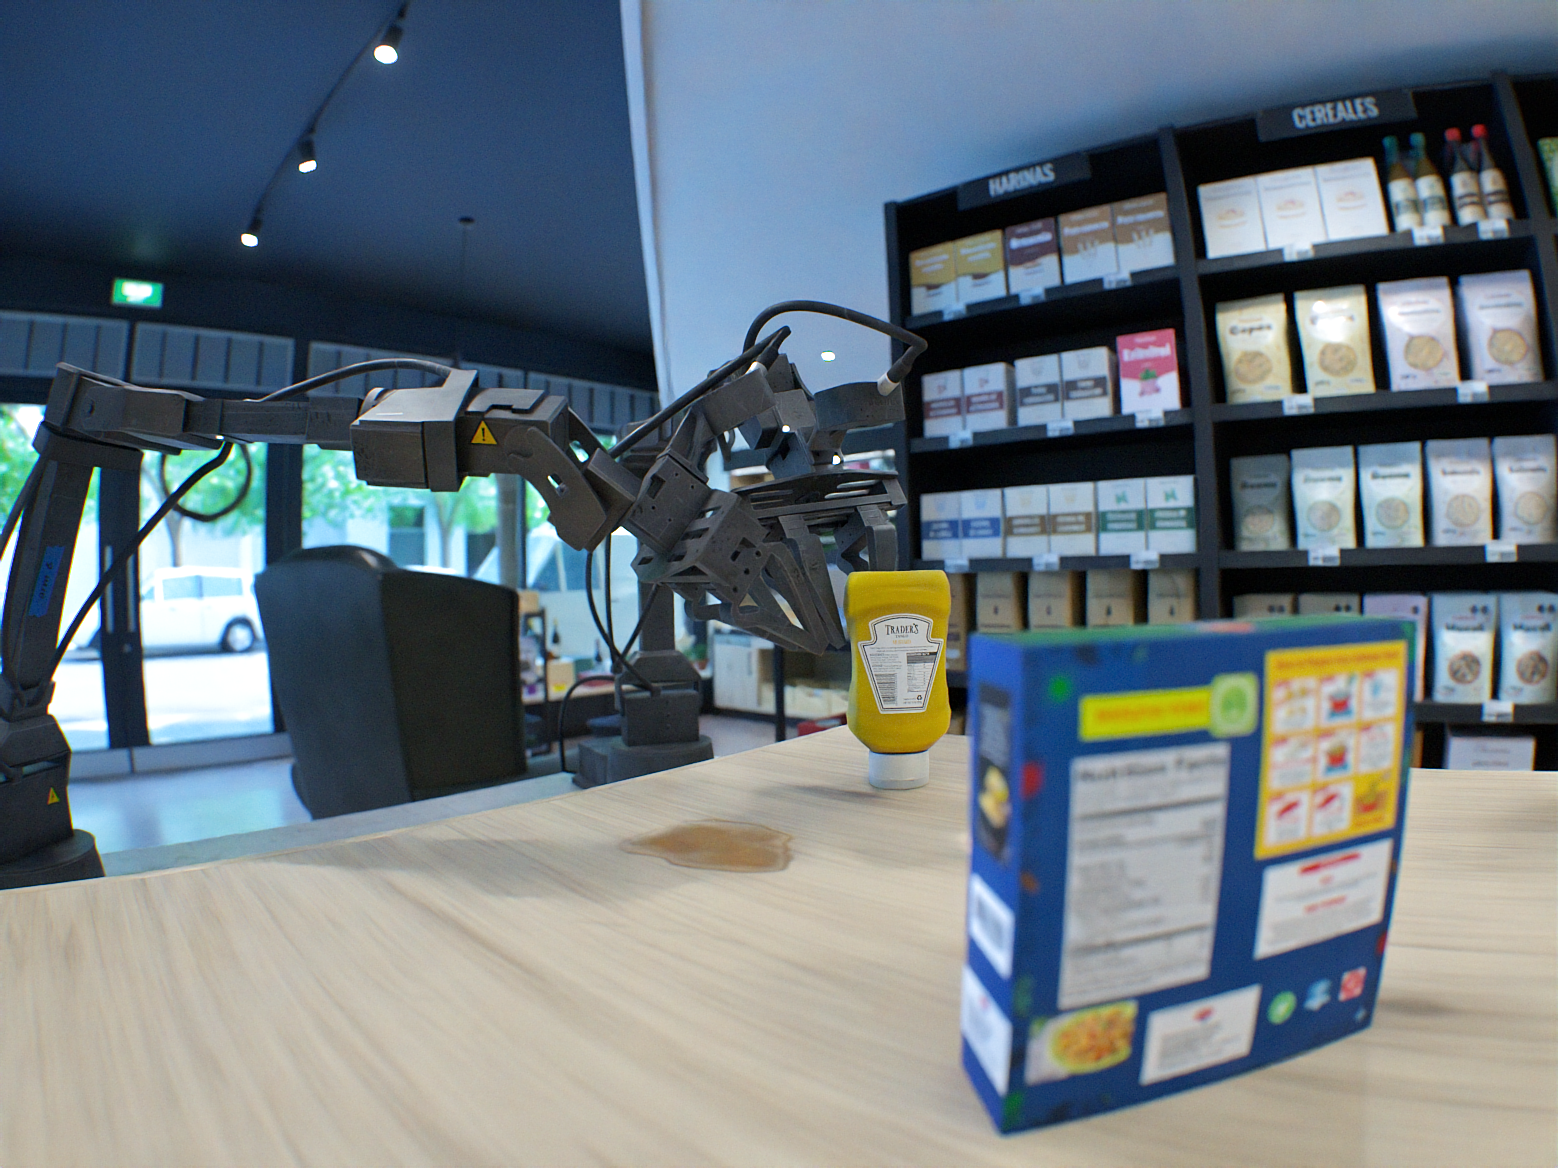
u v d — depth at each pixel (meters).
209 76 2.136
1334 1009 0.187
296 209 3.343
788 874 0.381
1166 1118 0.172
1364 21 1.231
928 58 1.619
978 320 2.123
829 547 5.929
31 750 0.419
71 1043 0.164
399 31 2.078
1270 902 0.183
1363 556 1.429
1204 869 0.181
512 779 1.977
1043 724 0.175
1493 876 0.270
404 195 3.413
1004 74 1.668
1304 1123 0.156
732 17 1.461
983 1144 0.173
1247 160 1.719
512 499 7.434
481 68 2.493
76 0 1.490
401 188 3.337
